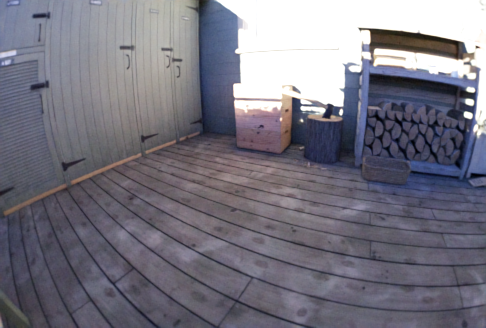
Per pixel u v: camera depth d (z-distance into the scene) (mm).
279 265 732
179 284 619
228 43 2325
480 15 907
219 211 1104
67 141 1182
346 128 1980
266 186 1379
